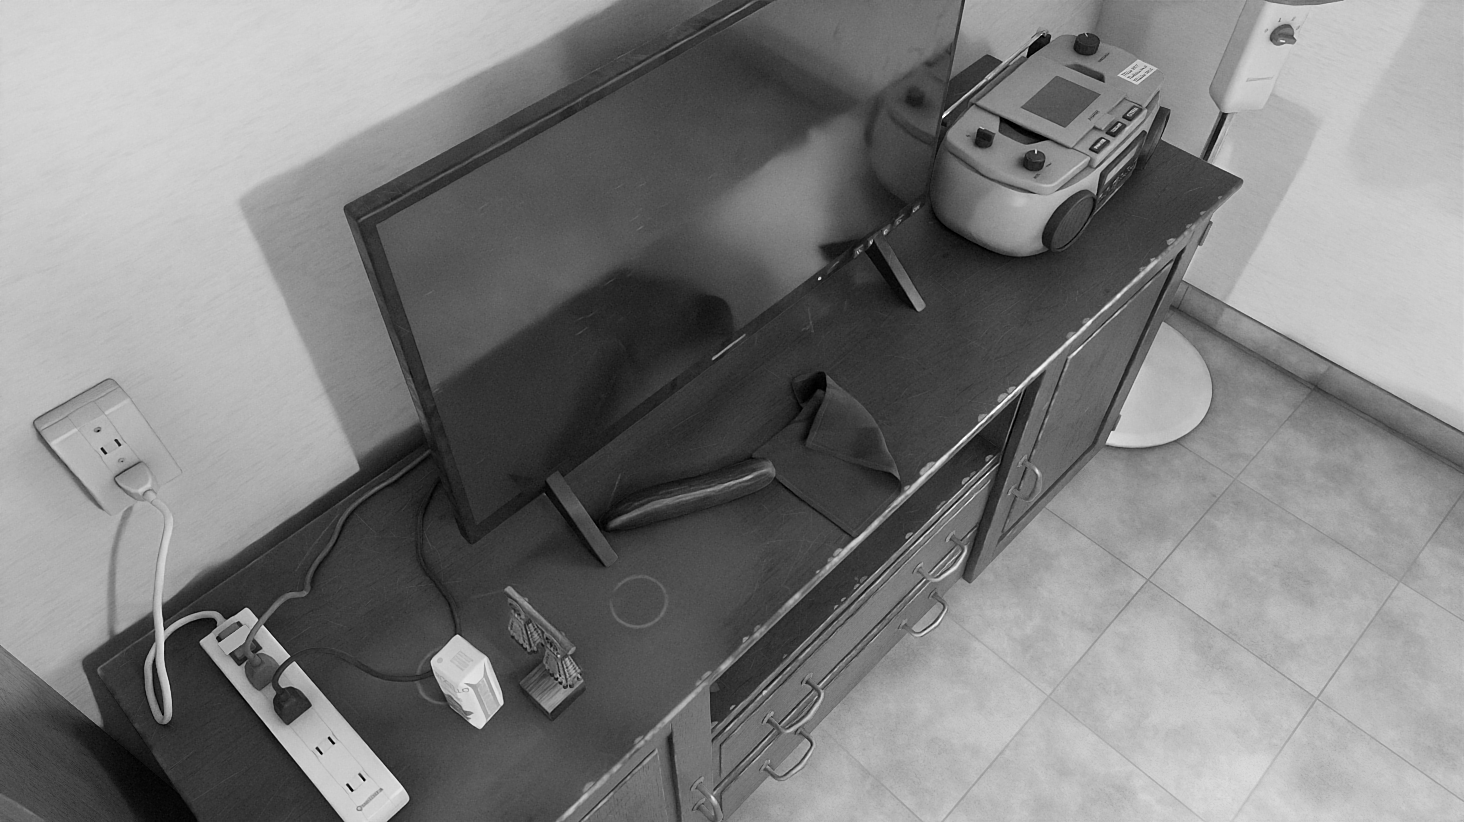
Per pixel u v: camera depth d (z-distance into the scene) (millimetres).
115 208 866
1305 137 1907
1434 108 1734
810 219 1196
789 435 1229
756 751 1464
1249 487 2022
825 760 1704
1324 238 1988
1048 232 1349
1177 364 2163
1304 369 2167
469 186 796
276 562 1134
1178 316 2293
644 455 1217
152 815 1081
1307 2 1461
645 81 871
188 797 985
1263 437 2093
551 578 1119
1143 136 1404
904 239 1435
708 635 1078
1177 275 1613
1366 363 2072
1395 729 1734
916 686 1780
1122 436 2068
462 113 1065
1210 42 1932
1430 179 1799
